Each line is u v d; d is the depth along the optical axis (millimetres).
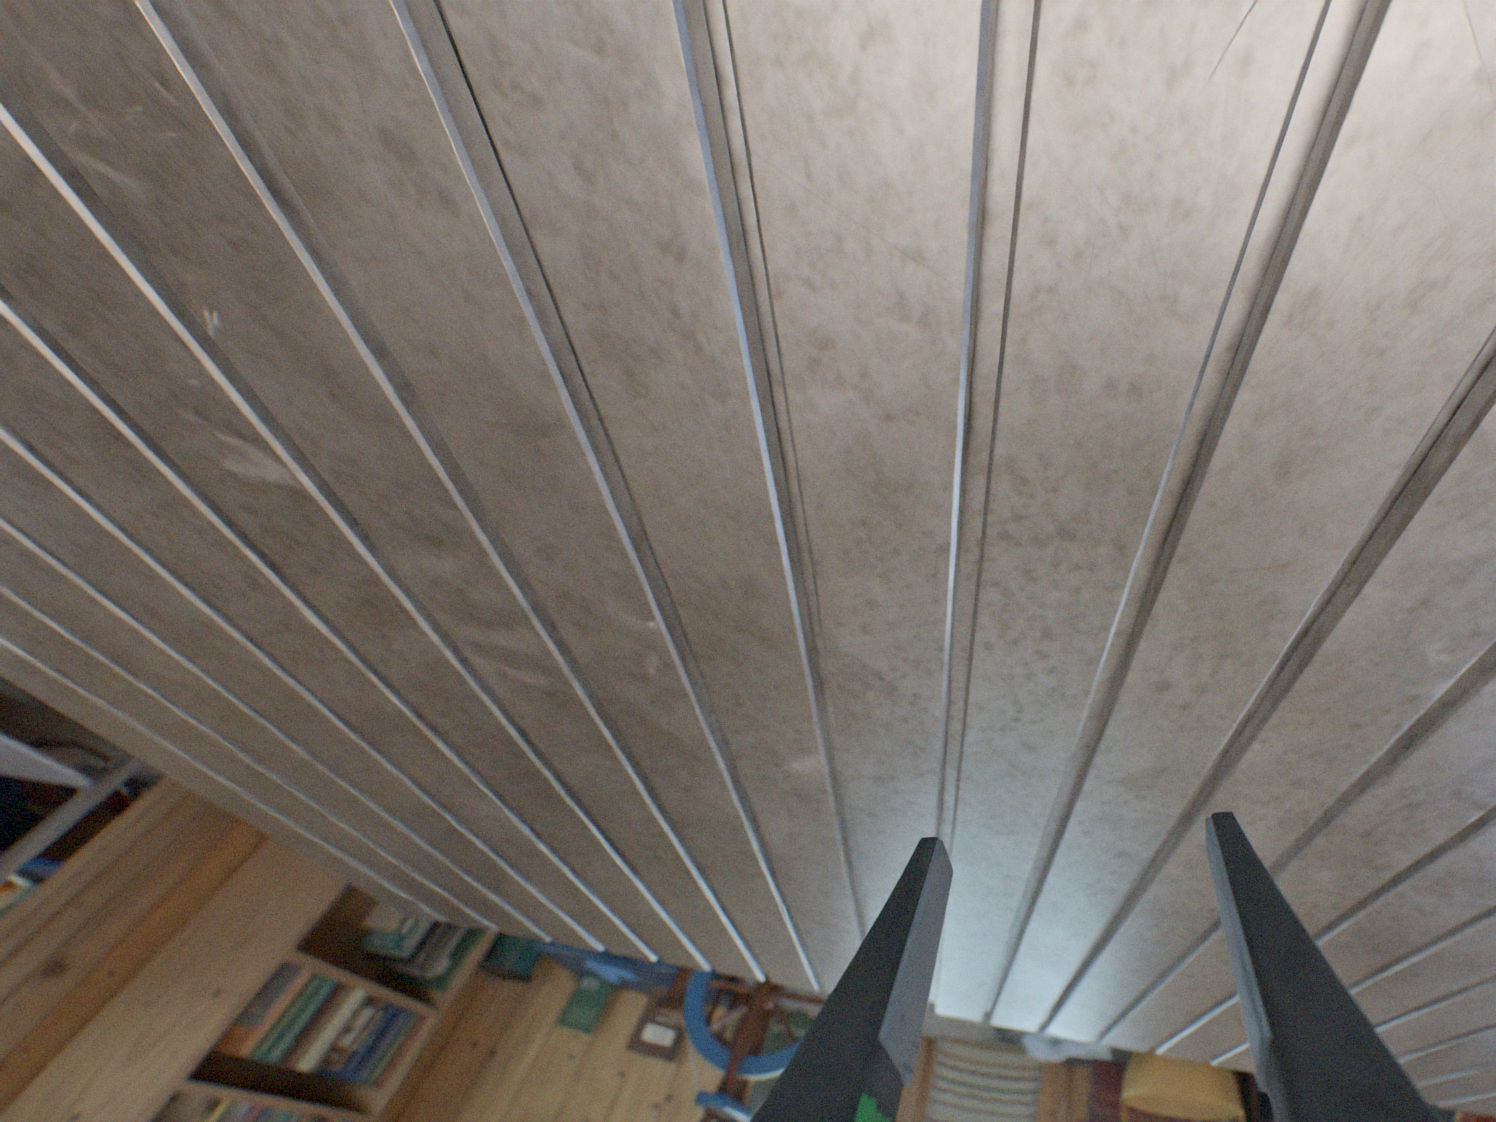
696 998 1585
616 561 236
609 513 219
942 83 124
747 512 210
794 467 207
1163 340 152
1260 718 254
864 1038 90
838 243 147
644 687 295
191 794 1595
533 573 247
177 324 189
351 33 131
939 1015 1962
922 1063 2389
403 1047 1931
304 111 143
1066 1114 2310
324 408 203
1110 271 143
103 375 206
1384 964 408
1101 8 113
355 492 229
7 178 164
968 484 202
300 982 1616
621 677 292
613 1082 2361
